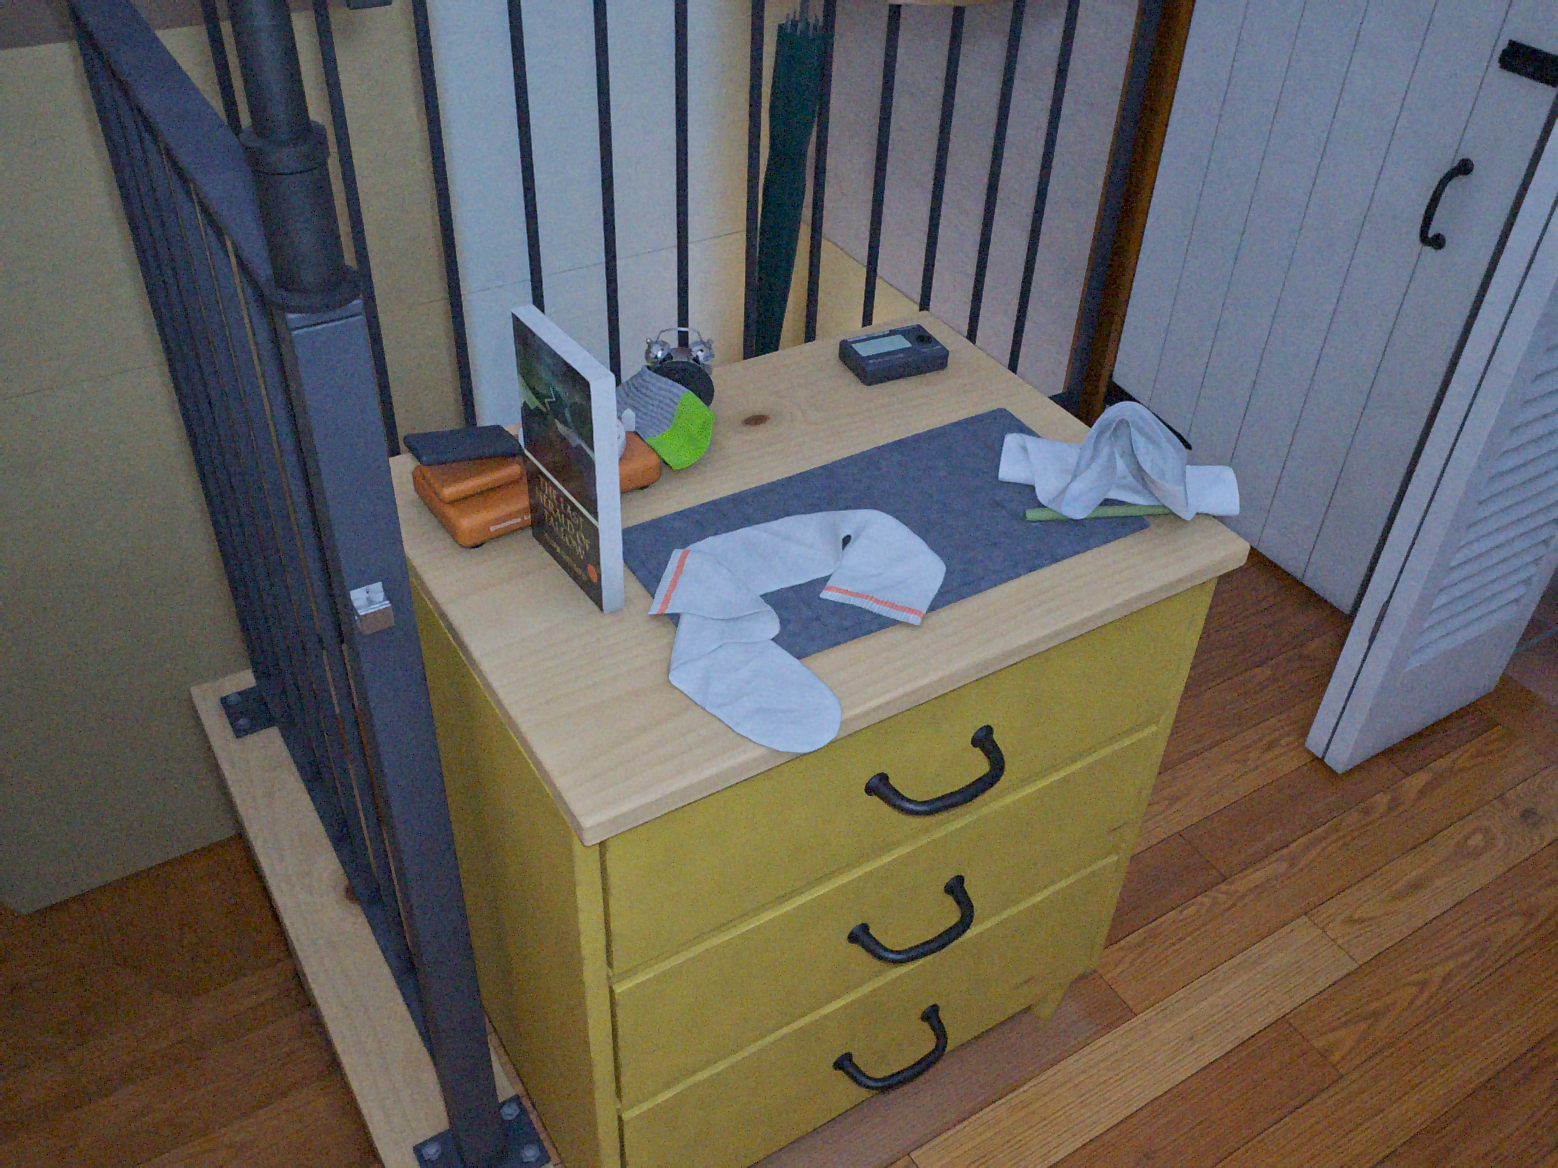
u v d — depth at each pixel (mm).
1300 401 1951
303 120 675
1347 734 1718
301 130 676
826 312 3017
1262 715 1848
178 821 3015
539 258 1612
